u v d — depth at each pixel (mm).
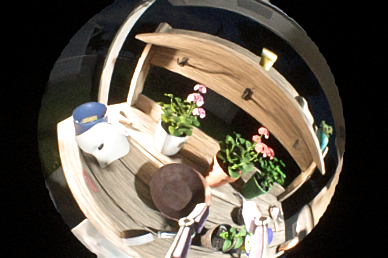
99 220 71
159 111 498
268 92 255
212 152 476
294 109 174
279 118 299
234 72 310
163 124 360
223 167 313
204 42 188
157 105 489
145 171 260
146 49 335
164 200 213
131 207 153
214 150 468
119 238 67
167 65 388
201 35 275
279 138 325
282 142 323
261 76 191
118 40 327
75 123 139
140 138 358
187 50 309
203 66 342
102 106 281
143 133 390
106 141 230
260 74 185
